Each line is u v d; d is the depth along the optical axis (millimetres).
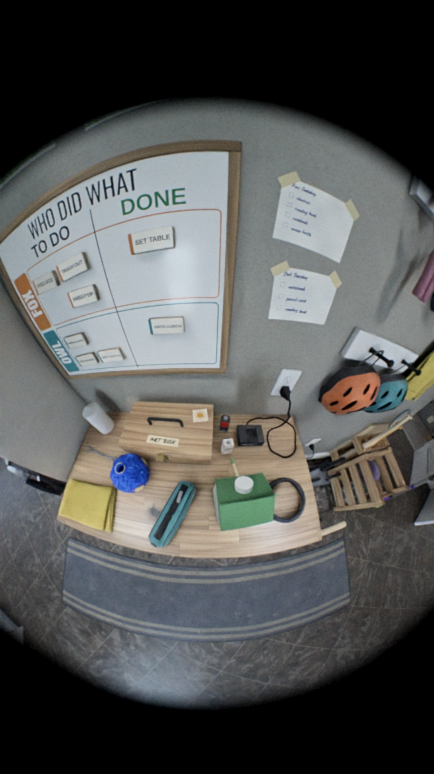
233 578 625
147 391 470
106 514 309
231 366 386
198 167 62
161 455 369
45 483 400
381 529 625
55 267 139
